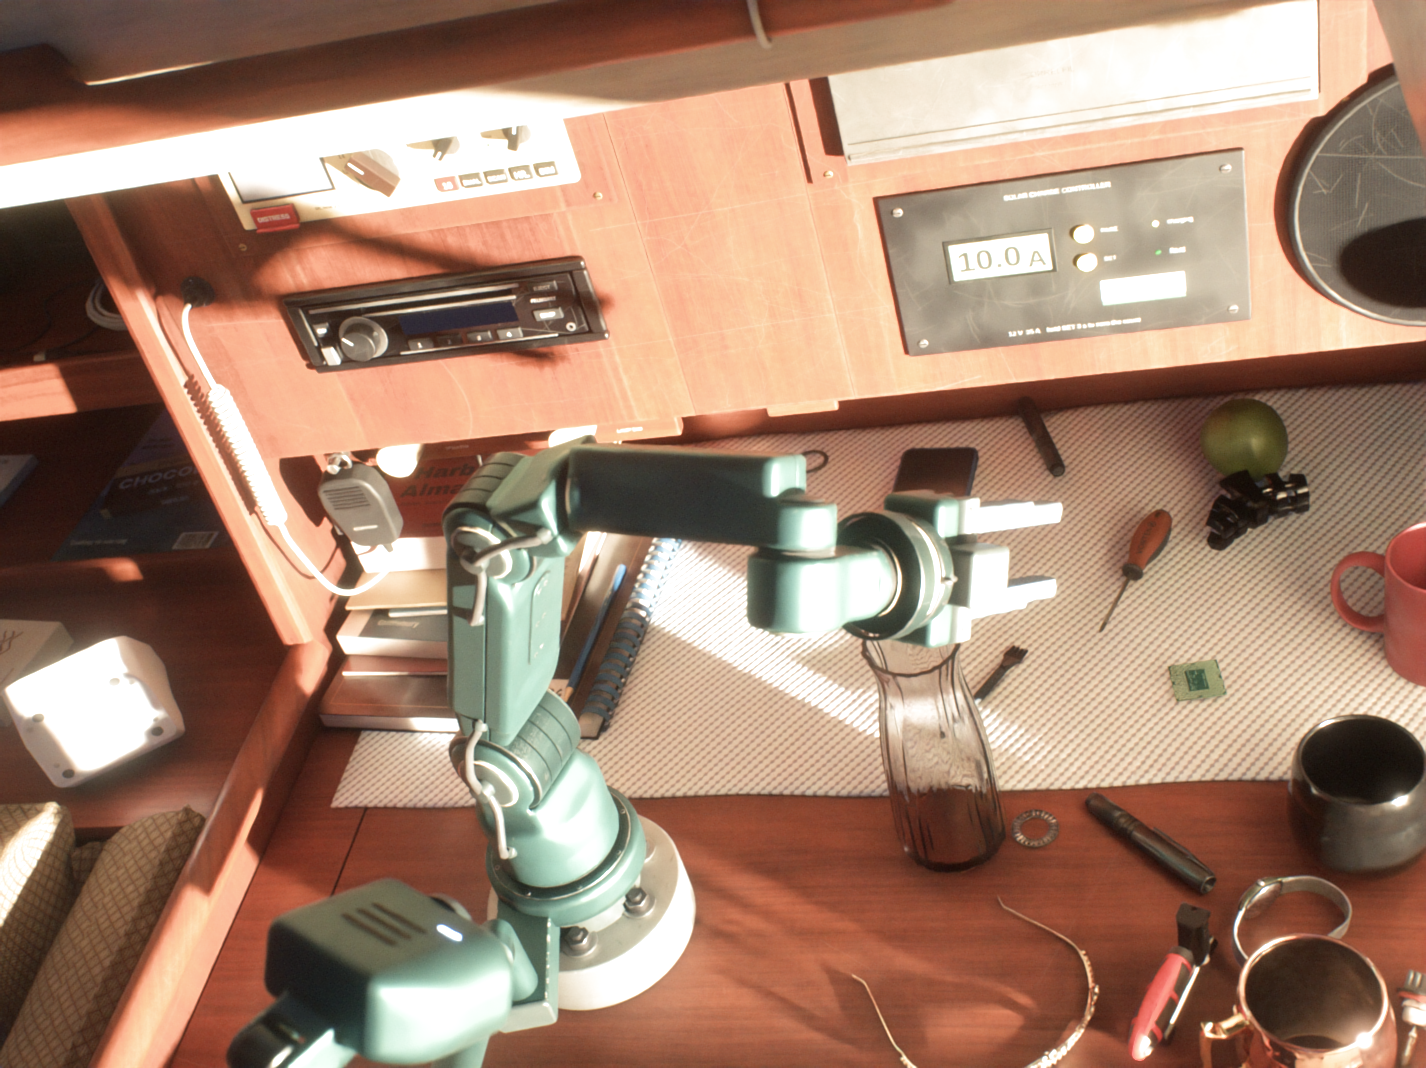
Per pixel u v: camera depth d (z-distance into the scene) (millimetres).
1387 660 1234
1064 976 1104
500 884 1154
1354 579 1309
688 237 1190
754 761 1318
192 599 1613
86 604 1651
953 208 1136
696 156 1145
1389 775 1130
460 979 651
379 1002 628
